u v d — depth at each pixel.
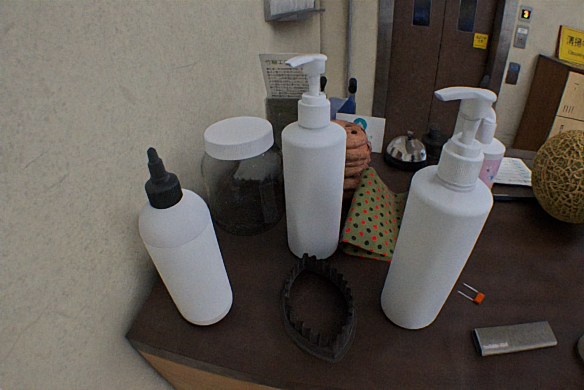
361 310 0.302
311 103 0.266
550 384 0.203
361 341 0.273
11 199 0.169
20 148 0.173
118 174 0.288
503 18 1.475
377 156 0.570
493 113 0.384
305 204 0.310
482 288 0.308
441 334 0.269
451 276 0.224
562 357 0.221
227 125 0.364
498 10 1.518
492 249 0.356
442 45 1.790
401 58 1.915
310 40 1.460
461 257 0.210
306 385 0.243
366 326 0.286
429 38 1.786
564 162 0.329
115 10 0.242
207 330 0.288
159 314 0.303
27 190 0.183
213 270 0.251
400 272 0.249
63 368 0.211
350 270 0.348
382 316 0.294
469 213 0.184
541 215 0.403
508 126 1.887
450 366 0.240
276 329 0.289
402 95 2.072
